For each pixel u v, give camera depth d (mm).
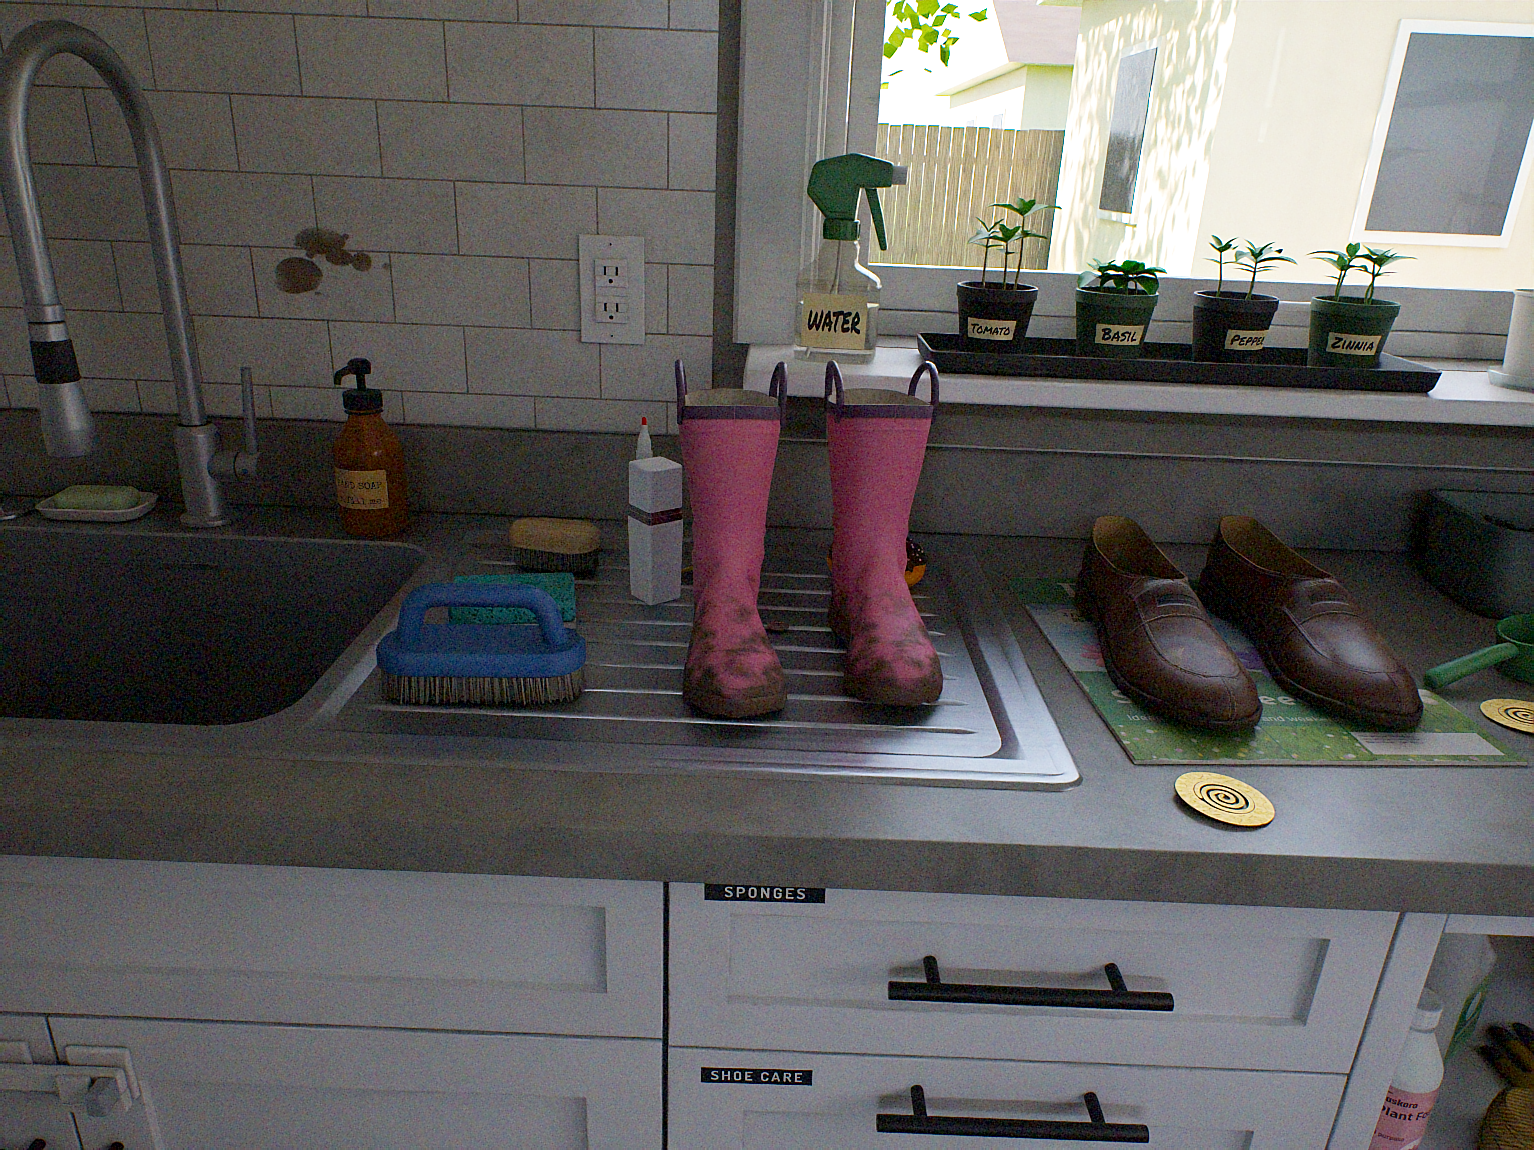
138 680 1187
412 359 1179
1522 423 1019
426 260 1139
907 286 1240
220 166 1108
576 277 1144
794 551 1159
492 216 1122
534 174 1106
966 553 1162
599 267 1129
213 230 1131
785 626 969
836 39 1140
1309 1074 770
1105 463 1199
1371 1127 787
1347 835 694
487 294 1152
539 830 671
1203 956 741
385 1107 805
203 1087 800
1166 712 816
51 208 1125
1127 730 806
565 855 678
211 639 1169
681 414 845
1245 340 1043
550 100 1080
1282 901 683
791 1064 772
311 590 1148
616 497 1223
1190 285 1235
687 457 858
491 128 1090
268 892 723
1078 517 1223
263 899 735
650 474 957
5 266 1148
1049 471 1204
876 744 787
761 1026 760
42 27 870
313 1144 820
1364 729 821
